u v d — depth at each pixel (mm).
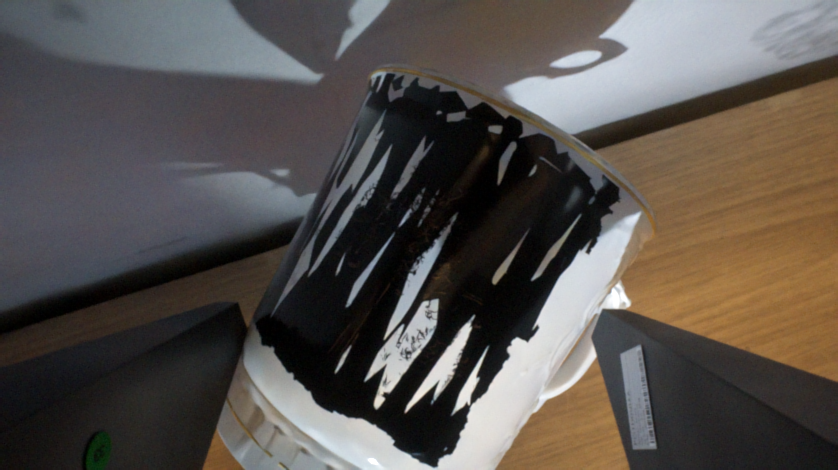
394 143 105
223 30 129
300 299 107
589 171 98
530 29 174
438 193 99
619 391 106
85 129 150
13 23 107
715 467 71
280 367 104
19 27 109
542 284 101
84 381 64
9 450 51
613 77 235
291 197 256
